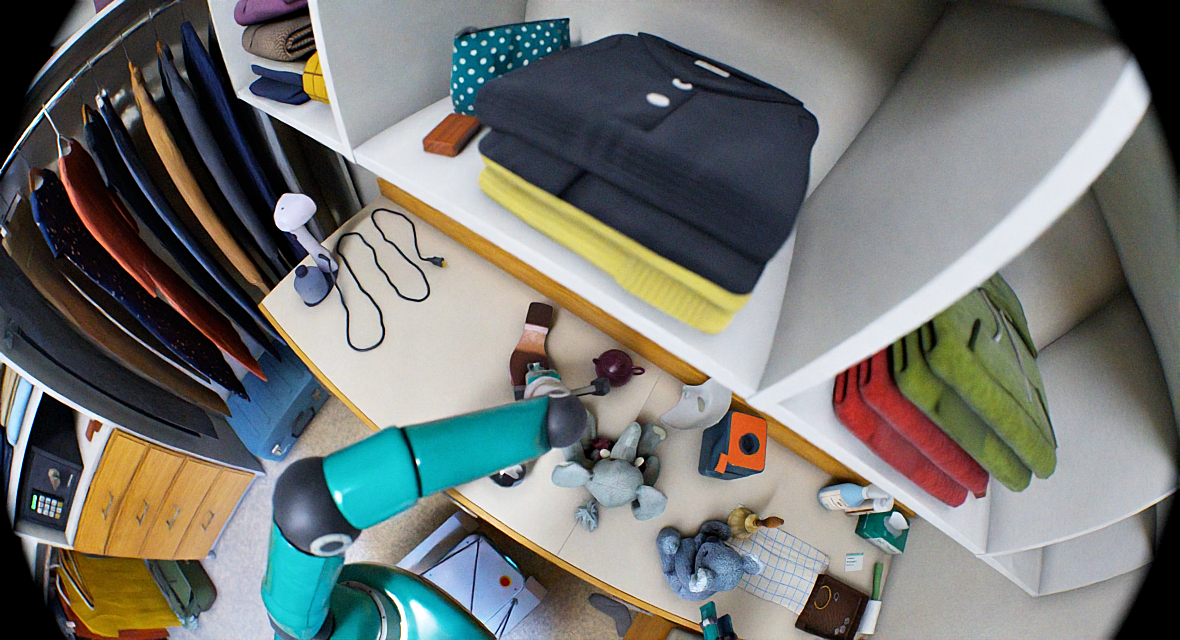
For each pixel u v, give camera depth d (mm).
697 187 200
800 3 229
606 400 805
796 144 239
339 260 831
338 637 318
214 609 725
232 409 1083
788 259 352
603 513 683
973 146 102
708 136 215
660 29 334
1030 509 178
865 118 283
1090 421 123
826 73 274
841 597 637
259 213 846
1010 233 77
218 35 241
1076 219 132
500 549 1231
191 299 649
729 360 273
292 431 1242
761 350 284
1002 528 211
